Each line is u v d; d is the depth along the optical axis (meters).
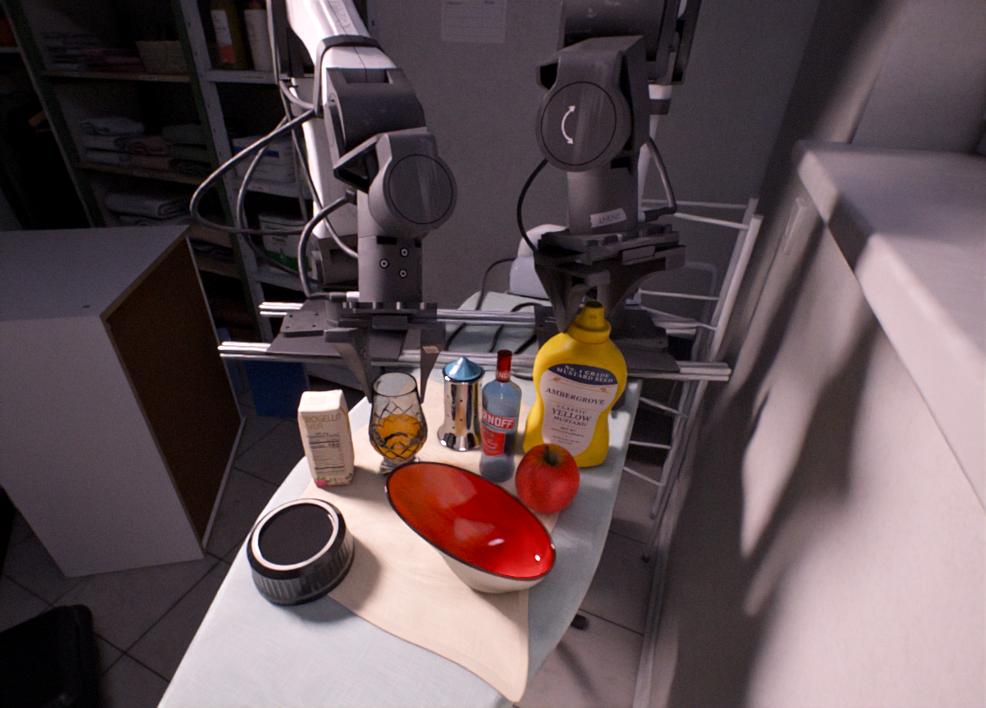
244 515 1.595
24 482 1.206
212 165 1.780
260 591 0.416
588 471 0.555
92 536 1.335
